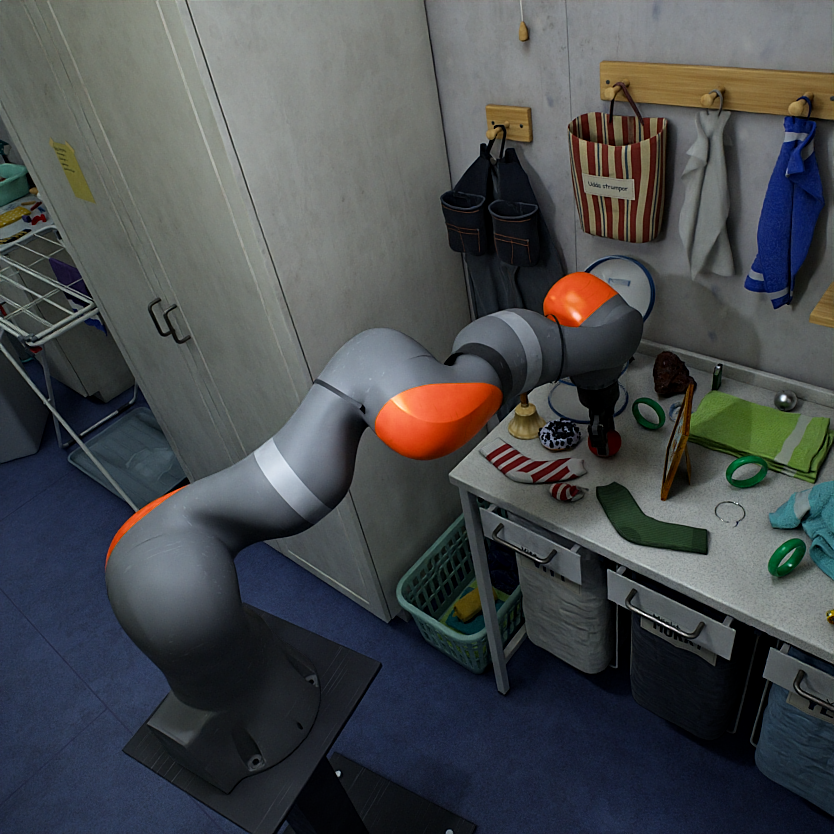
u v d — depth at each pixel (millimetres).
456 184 1661
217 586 964
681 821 1718
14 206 3359
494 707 2024
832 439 1362
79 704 2251
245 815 1107
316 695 1229
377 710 2076
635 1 1253
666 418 1500
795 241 1258
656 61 1292
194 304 1752
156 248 1706
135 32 1250
